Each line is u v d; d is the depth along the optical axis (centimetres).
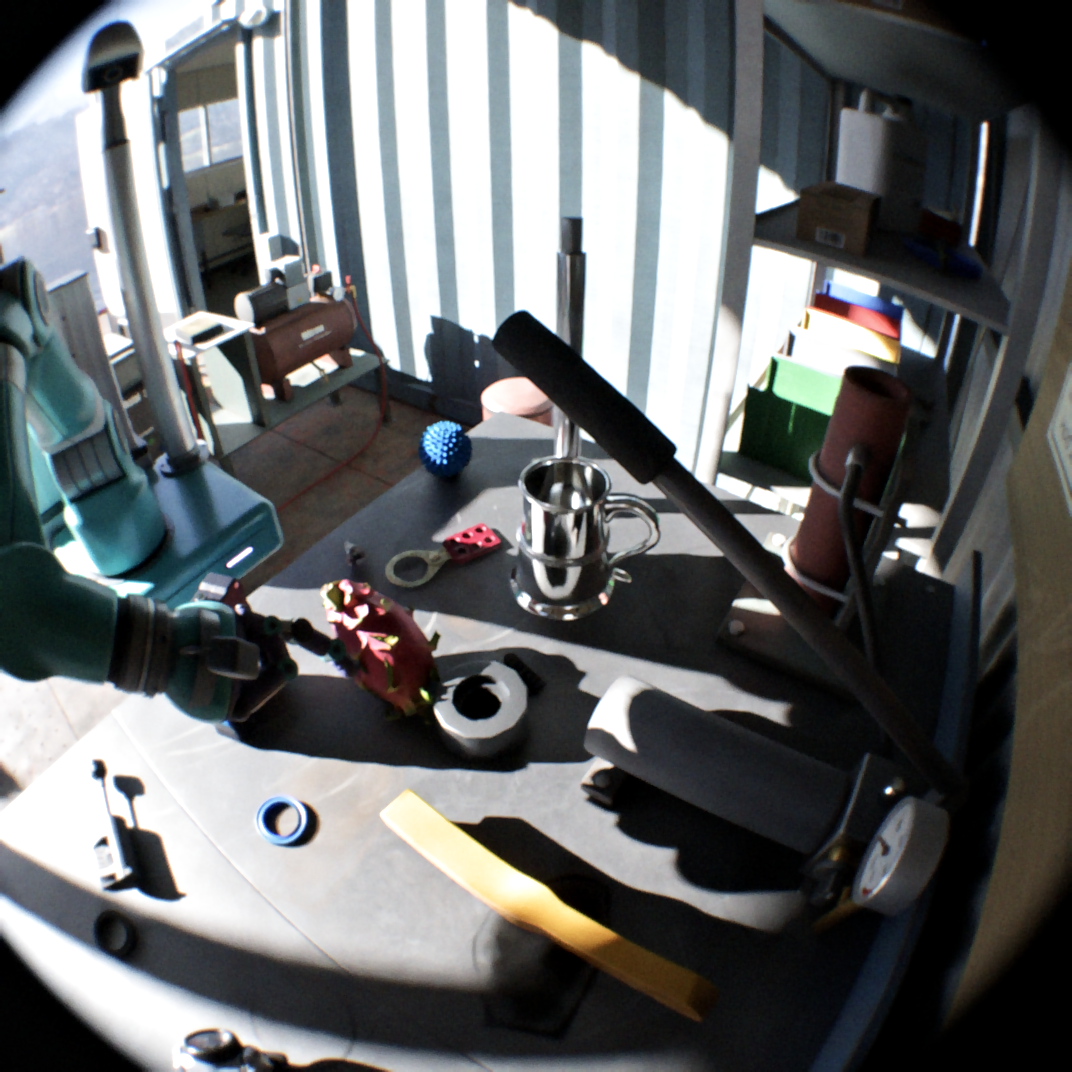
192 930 32.9
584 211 180.2
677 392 196.5
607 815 43.0
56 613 24.1
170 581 64.8
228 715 31.6
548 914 32.0
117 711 48.4
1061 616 24.5
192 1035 22.5
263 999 29.4
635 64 136.1
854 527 38.2
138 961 29.3
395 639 47.5
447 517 71.2
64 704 144.7
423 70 172.5
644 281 181.3
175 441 79.6
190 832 39.8
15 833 34.9
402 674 47.6
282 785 44.5
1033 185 37.6
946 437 94.4
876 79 80.8
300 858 39.4
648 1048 27.6
